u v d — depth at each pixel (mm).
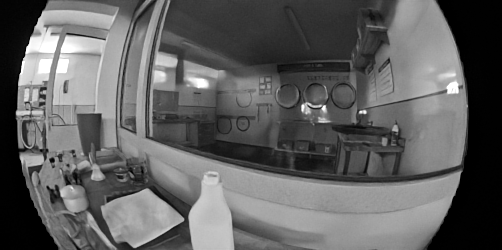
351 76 3340
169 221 303
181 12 1873
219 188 241
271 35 2734
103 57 970
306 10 1754
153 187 441
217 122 5570
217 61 4501
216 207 226
